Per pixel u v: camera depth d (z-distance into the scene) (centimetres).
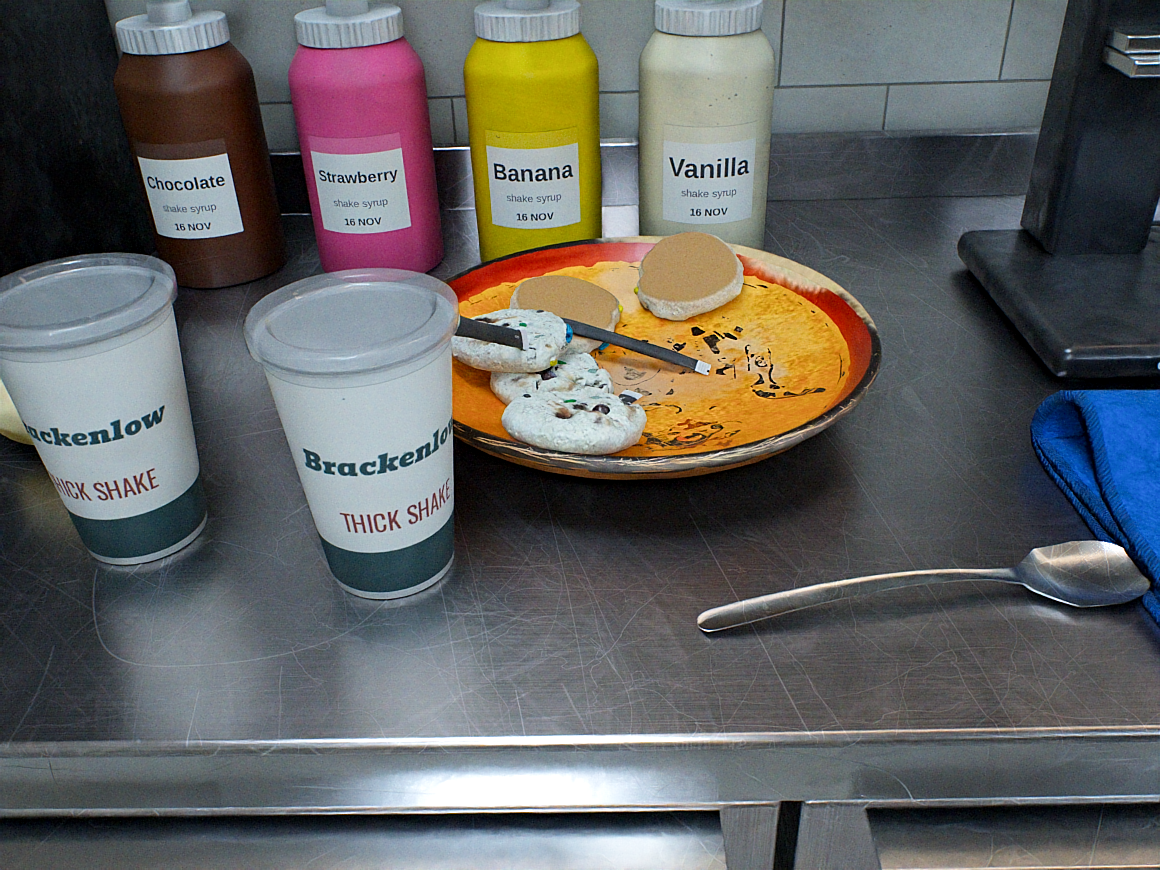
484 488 57.3
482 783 43.2
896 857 42.5
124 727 43.2
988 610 47.5
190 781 43.3
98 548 52.0
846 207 93.7
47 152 78.7
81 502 50.0
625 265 73.9
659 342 68.0
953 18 88.9
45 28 78.7
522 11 73.4
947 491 55.6
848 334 62.5
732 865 47.0
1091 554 50.0
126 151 92.0
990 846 42.8
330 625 48.1
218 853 43.7
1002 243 77.5
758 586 49.5
